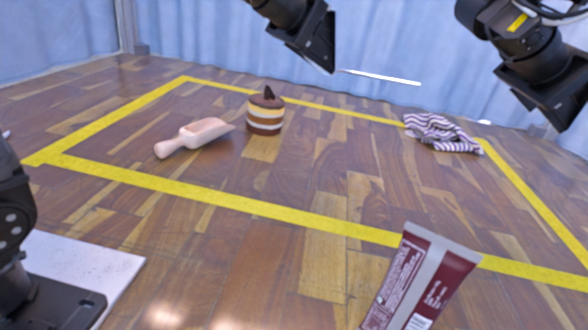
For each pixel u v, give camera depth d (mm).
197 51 1088
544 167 796
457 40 933
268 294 351
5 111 604
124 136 595
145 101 749
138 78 878
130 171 504
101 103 703
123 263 345
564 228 563
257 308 334
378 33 971
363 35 990
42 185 443
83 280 320
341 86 1084
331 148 692
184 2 1011
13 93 676
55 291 295
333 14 440
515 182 693
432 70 1001
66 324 271
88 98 714
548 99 366
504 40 340
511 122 1040
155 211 435
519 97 455
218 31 1052
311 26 423
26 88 708
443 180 648
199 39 1060
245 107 818
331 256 416
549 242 520
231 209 465
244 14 1003
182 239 400
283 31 452
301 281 373
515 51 349
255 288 355
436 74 1003
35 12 756
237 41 1044
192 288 342
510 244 499
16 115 598
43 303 283
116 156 534
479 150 772
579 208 638
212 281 354
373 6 937
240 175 545
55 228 381
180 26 1053
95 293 300
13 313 271
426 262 243
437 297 249
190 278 352
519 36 317
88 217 405
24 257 246
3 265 236
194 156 574
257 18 999
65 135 565
